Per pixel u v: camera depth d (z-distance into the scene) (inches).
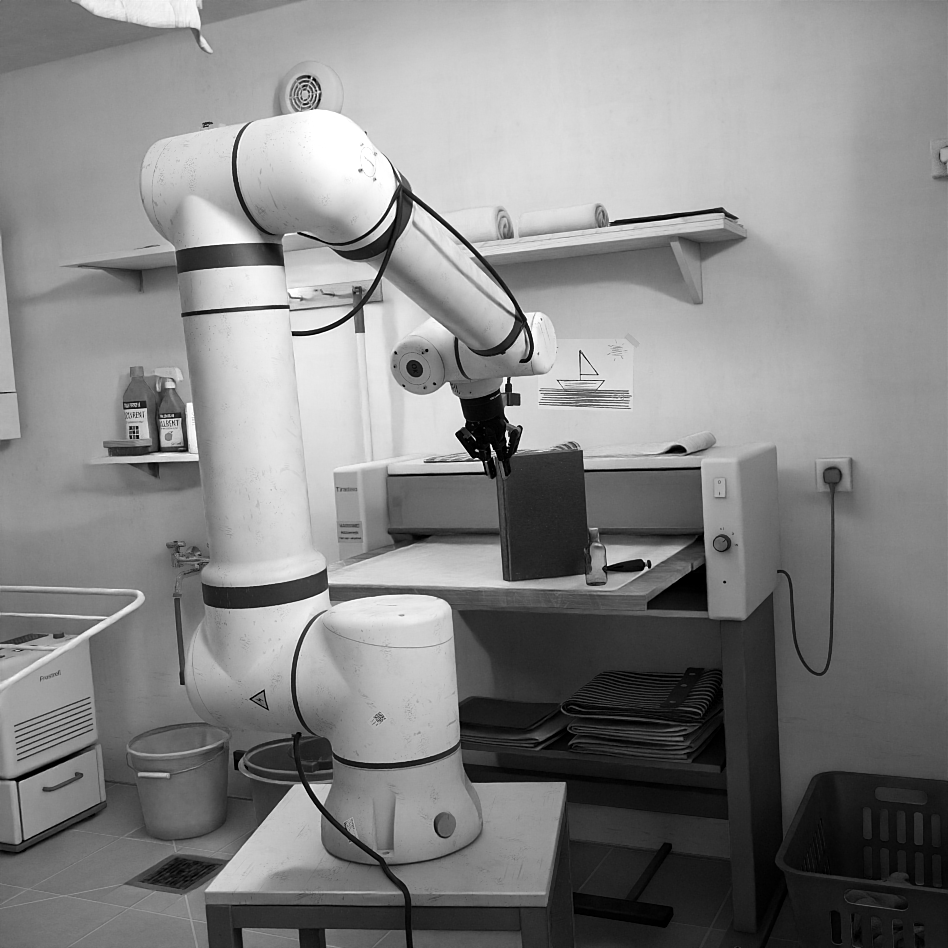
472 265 61.79
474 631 117.80
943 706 98.67
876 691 100.97
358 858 51.16
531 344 67.85
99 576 139.49
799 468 101.90
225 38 123.62
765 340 102.05
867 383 98.67
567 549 82.77
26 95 136.71
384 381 119.40
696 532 92.72
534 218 101.88
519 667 115.98
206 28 124.56
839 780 100.51
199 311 52.50
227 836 122.12
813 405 100.82
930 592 98.18
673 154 103.92
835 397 99.94
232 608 53.64
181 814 121.43
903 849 98.09
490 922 47.68
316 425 123.62
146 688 138.03
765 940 91.74
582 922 97.99
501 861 50.53
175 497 133.09
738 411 103.73
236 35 122.98
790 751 104.84
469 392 77.21
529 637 115.15
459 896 47.71
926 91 94.34
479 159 112.21
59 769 125.16
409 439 118.81
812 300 99.95
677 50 102.81
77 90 133.25
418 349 70.24
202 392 53.26
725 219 95.06
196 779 121.41
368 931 98.79
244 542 53.62
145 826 126.47
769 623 99.03
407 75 114.67
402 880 49.22
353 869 50.66
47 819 123.46
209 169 51.07
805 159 99.01
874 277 97.55
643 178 105.34
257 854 52.98
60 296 137.62
